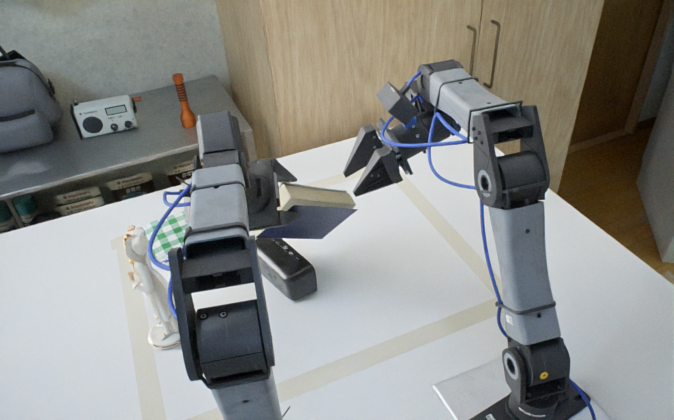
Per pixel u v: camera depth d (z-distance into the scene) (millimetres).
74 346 1022
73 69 1745
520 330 760
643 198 2641
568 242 1159
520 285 758
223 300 1089
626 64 2874
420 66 917
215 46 1890
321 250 1186
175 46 1835
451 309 1036
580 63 1879
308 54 1447
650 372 906
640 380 896
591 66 2781
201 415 894
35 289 1146
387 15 1478
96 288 1137
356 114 1616
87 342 1027
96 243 1250
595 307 1019
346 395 907
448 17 1561
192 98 1798
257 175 839
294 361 966
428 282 1094
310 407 894
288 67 1444
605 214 2596
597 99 2940
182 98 1594
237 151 692
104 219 1318
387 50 1539
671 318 989
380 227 1234
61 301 1114
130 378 959
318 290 1095
